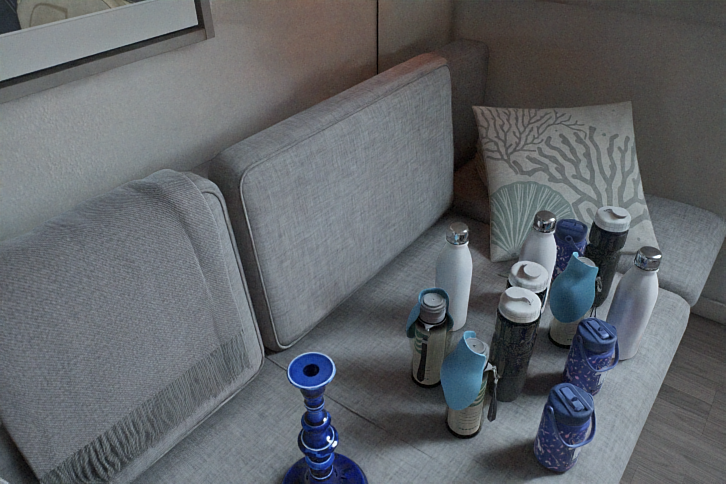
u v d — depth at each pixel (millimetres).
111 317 794
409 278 1377
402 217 1363
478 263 1419
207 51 1184
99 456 847
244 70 1281
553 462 939
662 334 1220
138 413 894
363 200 1222
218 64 1218
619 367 1142
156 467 975
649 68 1630
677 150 1690
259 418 1055
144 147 1144
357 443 1007
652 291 1049
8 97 870
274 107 1399
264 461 983
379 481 946
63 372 762
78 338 766
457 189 1715
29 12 859
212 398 1020
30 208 1002
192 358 937
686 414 1567
